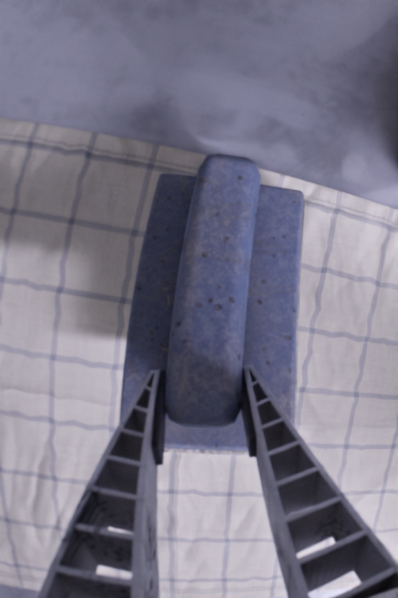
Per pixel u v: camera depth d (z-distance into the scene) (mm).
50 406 143
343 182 194
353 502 222
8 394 132
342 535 76
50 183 130
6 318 129
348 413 212
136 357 114
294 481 77
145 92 143
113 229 147
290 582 60
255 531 197
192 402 92
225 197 108
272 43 164
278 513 68
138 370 113
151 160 149
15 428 135
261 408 100
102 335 152
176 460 173
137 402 89
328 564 65
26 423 137
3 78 108
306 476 79
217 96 158
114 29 128
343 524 75
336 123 187
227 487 187
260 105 168
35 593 140
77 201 138
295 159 181
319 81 179
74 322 145
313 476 81
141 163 148
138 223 152
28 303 133
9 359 131
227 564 192
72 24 117
